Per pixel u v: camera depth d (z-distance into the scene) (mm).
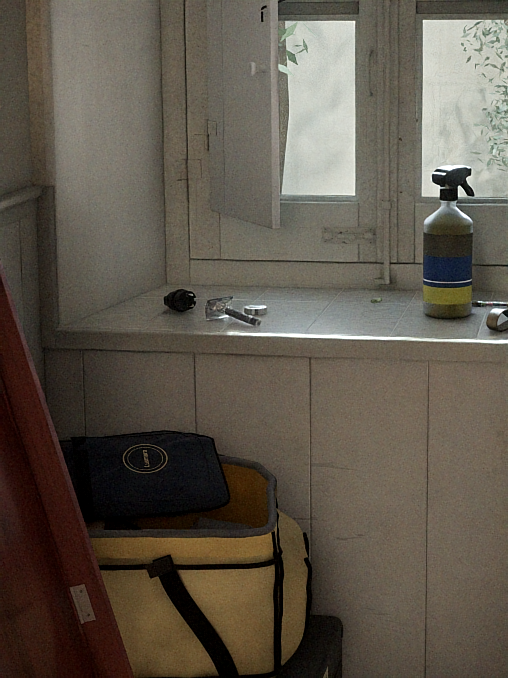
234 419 2829
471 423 2745
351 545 2833
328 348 2757
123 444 2642
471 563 2795
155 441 2655
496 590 2796
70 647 2272
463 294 2887
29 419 2278
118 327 2858
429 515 2793
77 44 2872
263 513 2671
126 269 3112
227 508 2705
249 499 2686
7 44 2692
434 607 2825
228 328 2837
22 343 2259
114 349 2836
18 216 2720
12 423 2270
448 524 2790
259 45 2907
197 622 2459
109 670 2332
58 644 2236
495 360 2703
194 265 3261
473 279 3153
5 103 2691
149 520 2720
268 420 2817
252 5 2919
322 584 2859
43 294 2841
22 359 2262
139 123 3122
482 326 2827
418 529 2802
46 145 2813
